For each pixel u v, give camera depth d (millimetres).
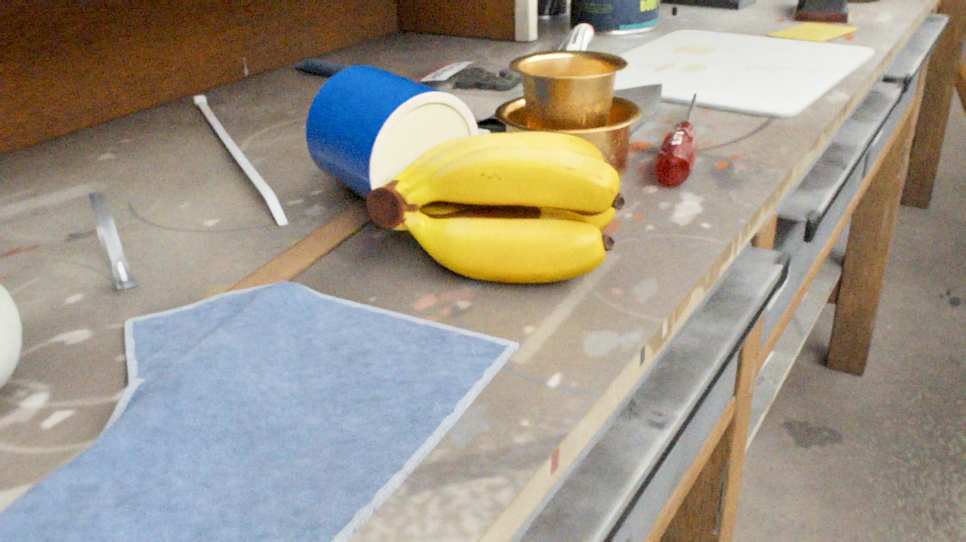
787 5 1218
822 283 1624
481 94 840
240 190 627
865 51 922
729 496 764
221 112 821
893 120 1264
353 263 509
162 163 691
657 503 567
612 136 594
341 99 545
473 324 439
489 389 386
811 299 1570
